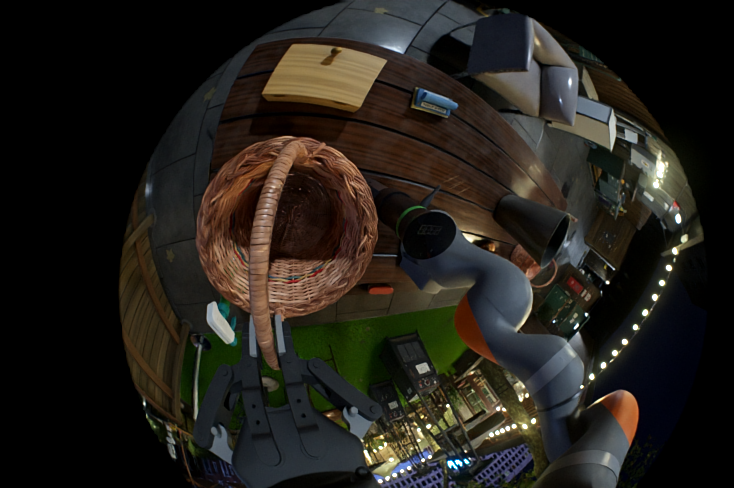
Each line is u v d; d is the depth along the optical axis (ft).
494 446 20.390
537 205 1.886
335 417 5.356
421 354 8.009
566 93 1.182
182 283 2.001
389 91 0.892
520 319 1.259
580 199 9.087
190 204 1.384
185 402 3.142
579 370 0.759
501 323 1.250
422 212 0.754
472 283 1.777
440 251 0.923
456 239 1.727
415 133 1.278
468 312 1.424
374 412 0.319
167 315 1.521
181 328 2.206
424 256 0.902
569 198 8.129
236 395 0.217
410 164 1.489
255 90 0.337
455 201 2.017
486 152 1.684
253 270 0.232
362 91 0.704
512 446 17.737
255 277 0.237
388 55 0.585
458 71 2.080
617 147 3.246
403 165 1.469
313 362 0.340
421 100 0.996
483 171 1.871
